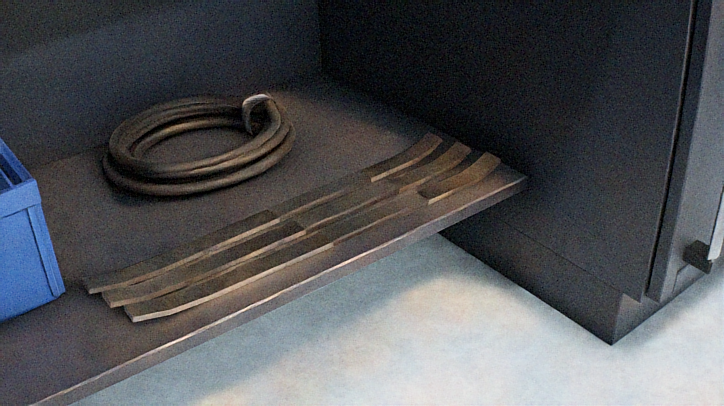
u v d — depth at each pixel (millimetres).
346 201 958
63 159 1106
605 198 910
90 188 1031
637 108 823
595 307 990
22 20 982
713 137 820
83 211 983
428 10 1051
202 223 947
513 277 1110
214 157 981
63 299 831
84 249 911
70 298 833
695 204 859
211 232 930
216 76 1207
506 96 989
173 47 1141
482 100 1029
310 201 962
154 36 1114
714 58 741
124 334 781
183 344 778
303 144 1105
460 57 1034
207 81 1201
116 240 924
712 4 701
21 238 768
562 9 859
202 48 1171
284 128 1056
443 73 1074
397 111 1181
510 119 999
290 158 1072
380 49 1172
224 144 1116
